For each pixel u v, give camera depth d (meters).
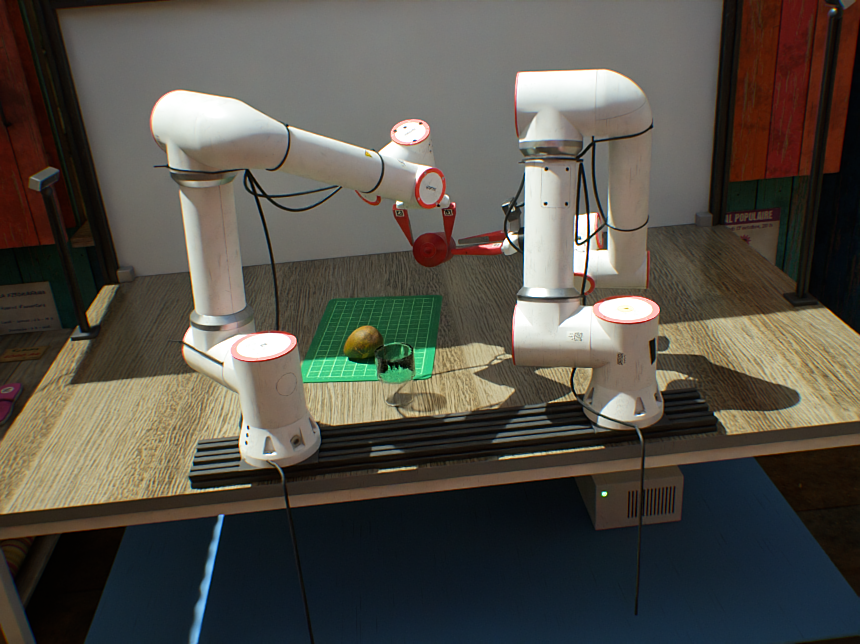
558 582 2.134
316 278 2.447
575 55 2.396
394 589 2.150
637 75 2.436
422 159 1.764
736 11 2.349
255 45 2.309
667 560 2.178
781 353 1.875
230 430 1.742
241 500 1.575
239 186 2.468
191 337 1.625
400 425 1.660
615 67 2.420
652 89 2.456
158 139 1.479
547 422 1.634
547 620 2.023
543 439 1.592
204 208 1.488
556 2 2.332
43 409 1.872
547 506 2.405
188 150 1.422
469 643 1.976
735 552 2.188
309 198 2.502
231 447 1.643
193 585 2.213
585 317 1.555
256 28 2.291
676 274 2.301
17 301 2.897
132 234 2.500
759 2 2.508
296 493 1.580
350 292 2.340
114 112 2.350
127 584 2.233
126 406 1.859
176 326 2.216
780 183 2.953
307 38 2.313
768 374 1.799
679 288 2.218
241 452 1.579
